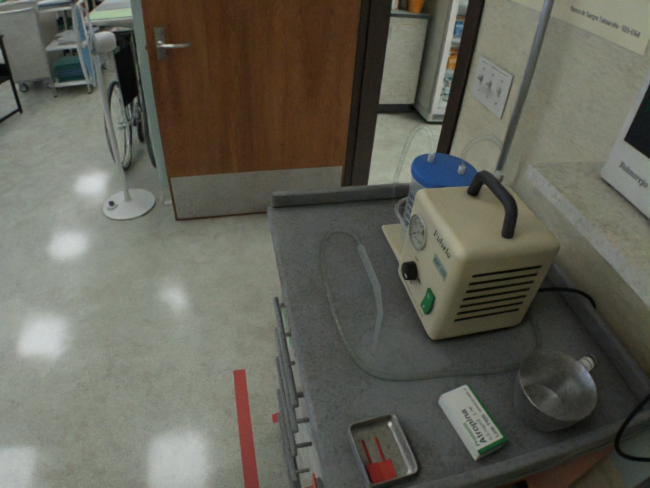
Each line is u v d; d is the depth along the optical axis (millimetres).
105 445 1439
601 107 725
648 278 370
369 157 2548
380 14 2014
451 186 712
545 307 765
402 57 3480
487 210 644
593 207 460
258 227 2473
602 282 768
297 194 944
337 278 797
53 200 2571
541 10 833
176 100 2019
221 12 1804
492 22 1014
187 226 2443
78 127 3378
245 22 1856
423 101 3726
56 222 2403
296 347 676
